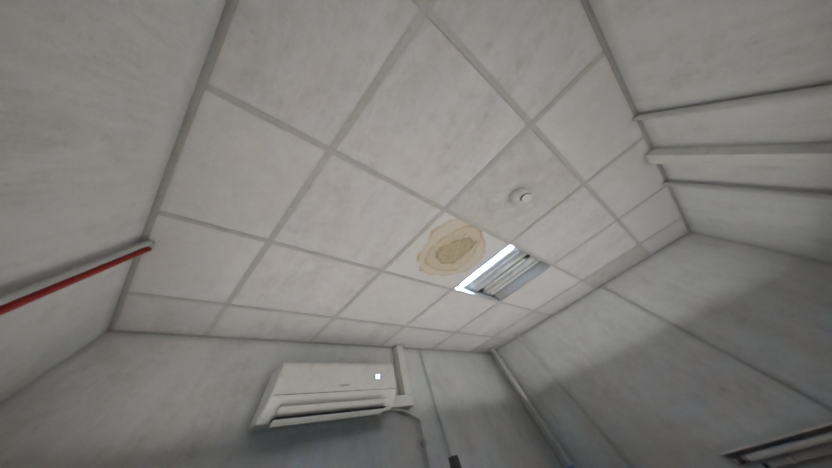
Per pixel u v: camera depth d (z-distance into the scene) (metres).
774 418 0.978
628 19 0.570
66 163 0.380
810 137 0.613
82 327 0.724
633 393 1.328
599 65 0.689
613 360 1.476
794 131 0.619
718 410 1.090
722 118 0.688
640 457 1.182
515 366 1.924
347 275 1.009
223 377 0.932
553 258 1.340
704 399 1.136
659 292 1.495
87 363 0.776
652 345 1.381
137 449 0.665
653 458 1.151
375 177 0.745
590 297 1.789
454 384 1.552
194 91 0.507
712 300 1.301
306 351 1.227
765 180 0.824
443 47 0.568
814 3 0.404
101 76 0.345
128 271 0.743
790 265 1.169
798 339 1.039
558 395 1.590
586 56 0.663
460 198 0.886
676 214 1.359
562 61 0.656
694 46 0.553
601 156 0.923
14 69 0.268
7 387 0.606
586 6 0.583
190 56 0.447
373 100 0.605
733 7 0.458
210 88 0.511
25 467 0.559
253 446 0.790
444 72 0.603
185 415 0.778
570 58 0.656
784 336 1.069
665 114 0.749
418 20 0.522
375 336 1.423
